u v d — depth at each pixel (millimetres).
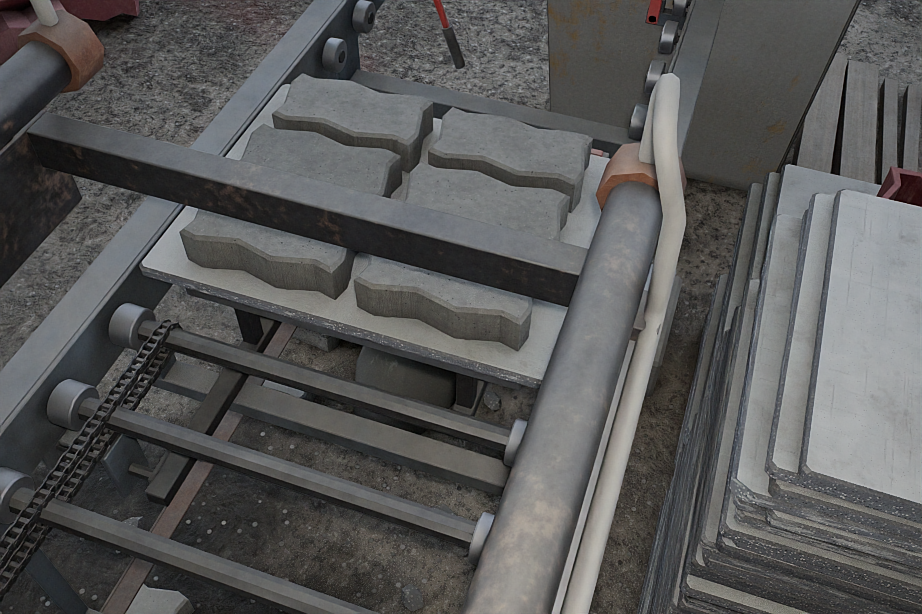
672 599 1209
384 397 1126
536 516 630
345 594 1714
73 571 1736
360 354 2034
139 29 2941
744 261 1640
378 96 1373
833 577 1003
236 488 1857
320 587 1722
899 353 983
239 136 1415
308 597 958
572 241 1260
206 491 1852
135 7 2901
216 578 975
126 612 1625
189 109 2672
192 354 1182
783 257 1157
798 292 1067
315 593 964
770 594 1085
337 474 1881
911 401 942
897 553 918
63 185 1101
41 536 1030
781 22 1805
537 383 1107
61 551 1762
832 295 1036
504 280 925
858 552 961
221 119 1439
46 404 1122
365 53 2870
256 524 1805
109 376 2037
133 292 1243
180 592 1712
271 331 1357
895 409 935
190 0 3059
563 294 911
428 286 1122
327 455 1911
